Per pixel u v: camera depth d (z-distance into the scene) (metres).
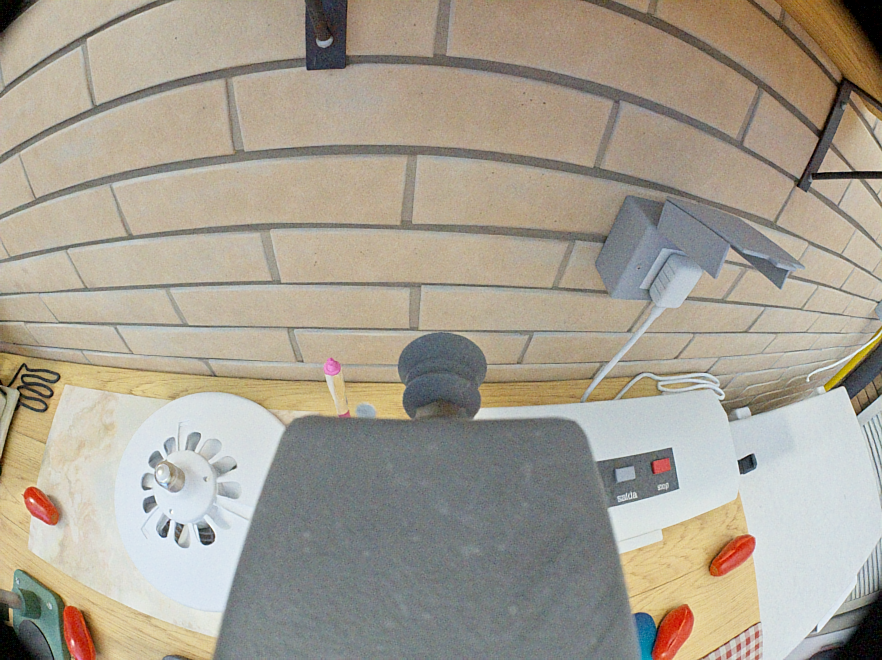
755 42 0.133
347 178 0.243
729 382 0.584
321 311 0.350
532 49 0.176
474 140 0.227
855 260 0.305
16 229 0.200
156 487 0.266
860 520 0.301
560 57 0.179
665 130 0.211
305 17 0.147
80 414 0.343
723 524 0.340
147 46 0.134
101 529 0.260
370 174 0.242
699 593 0.282
